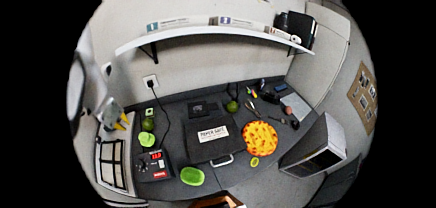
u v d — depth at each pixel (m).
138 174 0.219
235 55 0.586
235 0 0.325
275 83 0.907
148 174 0.238
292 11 0.380
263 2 0.352
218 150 0.368
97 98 0.068
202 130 0.430
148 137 0.356
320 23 0.336
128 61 0.324
